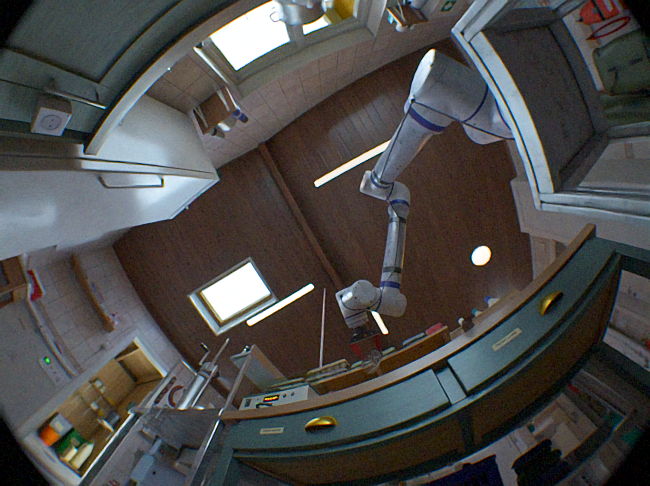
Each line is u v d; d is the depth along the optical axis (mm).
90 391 1585
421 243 2537
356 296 678
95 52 153
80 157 329
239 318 2834
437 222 2384
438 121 464
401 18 931
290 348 2940
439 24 1219
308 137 2488
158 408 586
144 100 702
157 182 763
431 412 295
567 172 226
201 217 2515
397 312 708
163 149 791
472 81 337
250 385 2773
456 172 2113
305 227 2780
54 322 851
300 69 1405
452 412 274
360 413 367
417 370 400
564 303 271
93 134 308
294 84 1601
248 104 1546
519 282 2234
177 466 975
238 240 2676
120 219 762
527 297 364
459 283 2547
